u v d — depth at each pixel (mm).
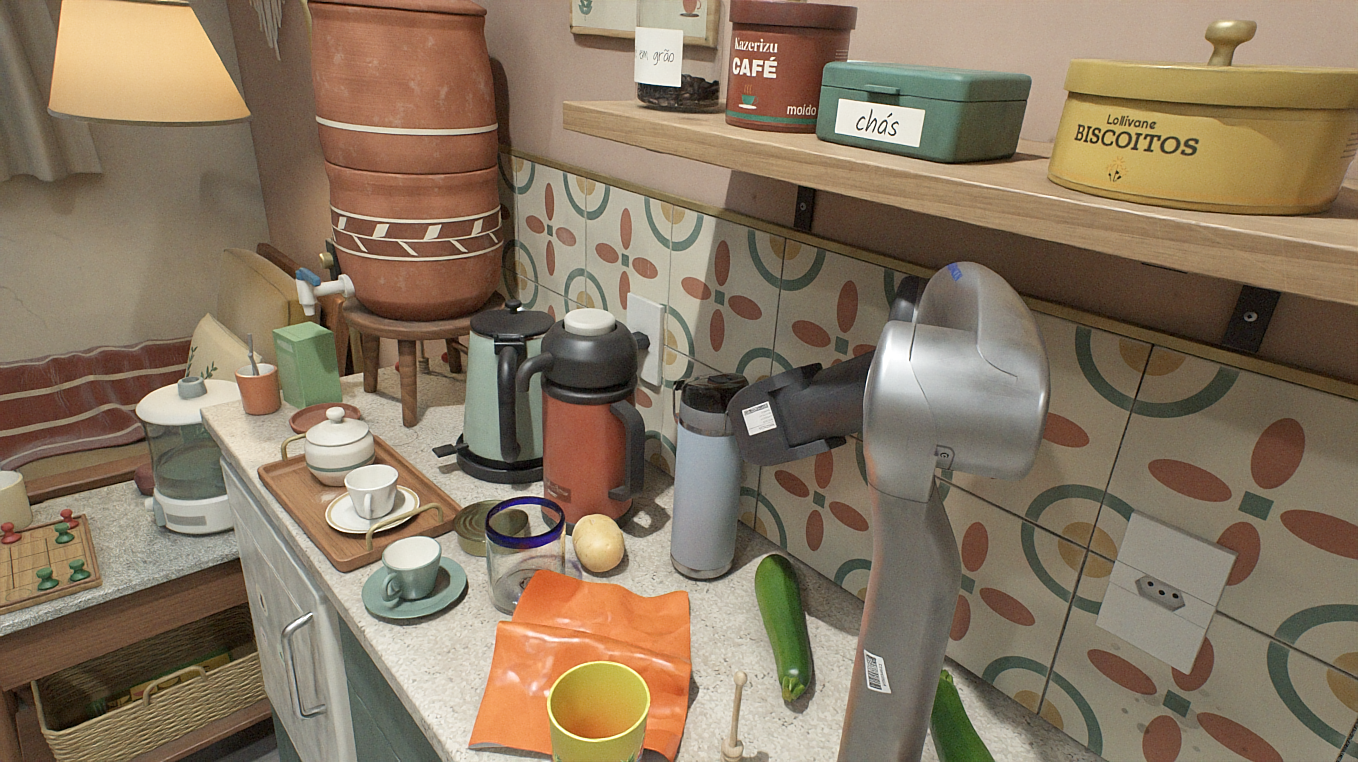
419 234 1152
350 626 898
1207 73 394
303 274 1157
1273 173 403
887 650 412
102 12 1366
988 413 340
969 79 508
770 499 1030
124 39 1375
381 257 1158
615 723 686
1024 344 349
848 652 874
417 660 827
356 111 1083
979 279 397
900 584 395
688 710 787
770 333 961
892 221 809
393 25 1050
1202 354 622
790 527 1014
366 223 1146
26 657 1318
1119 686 737
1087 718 769
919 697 421
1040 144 660
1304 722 635
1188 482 652
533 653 794
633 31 1014
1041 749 775
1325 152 404
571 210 1217
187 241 2353
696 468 904
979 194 471
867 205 827
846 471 921
